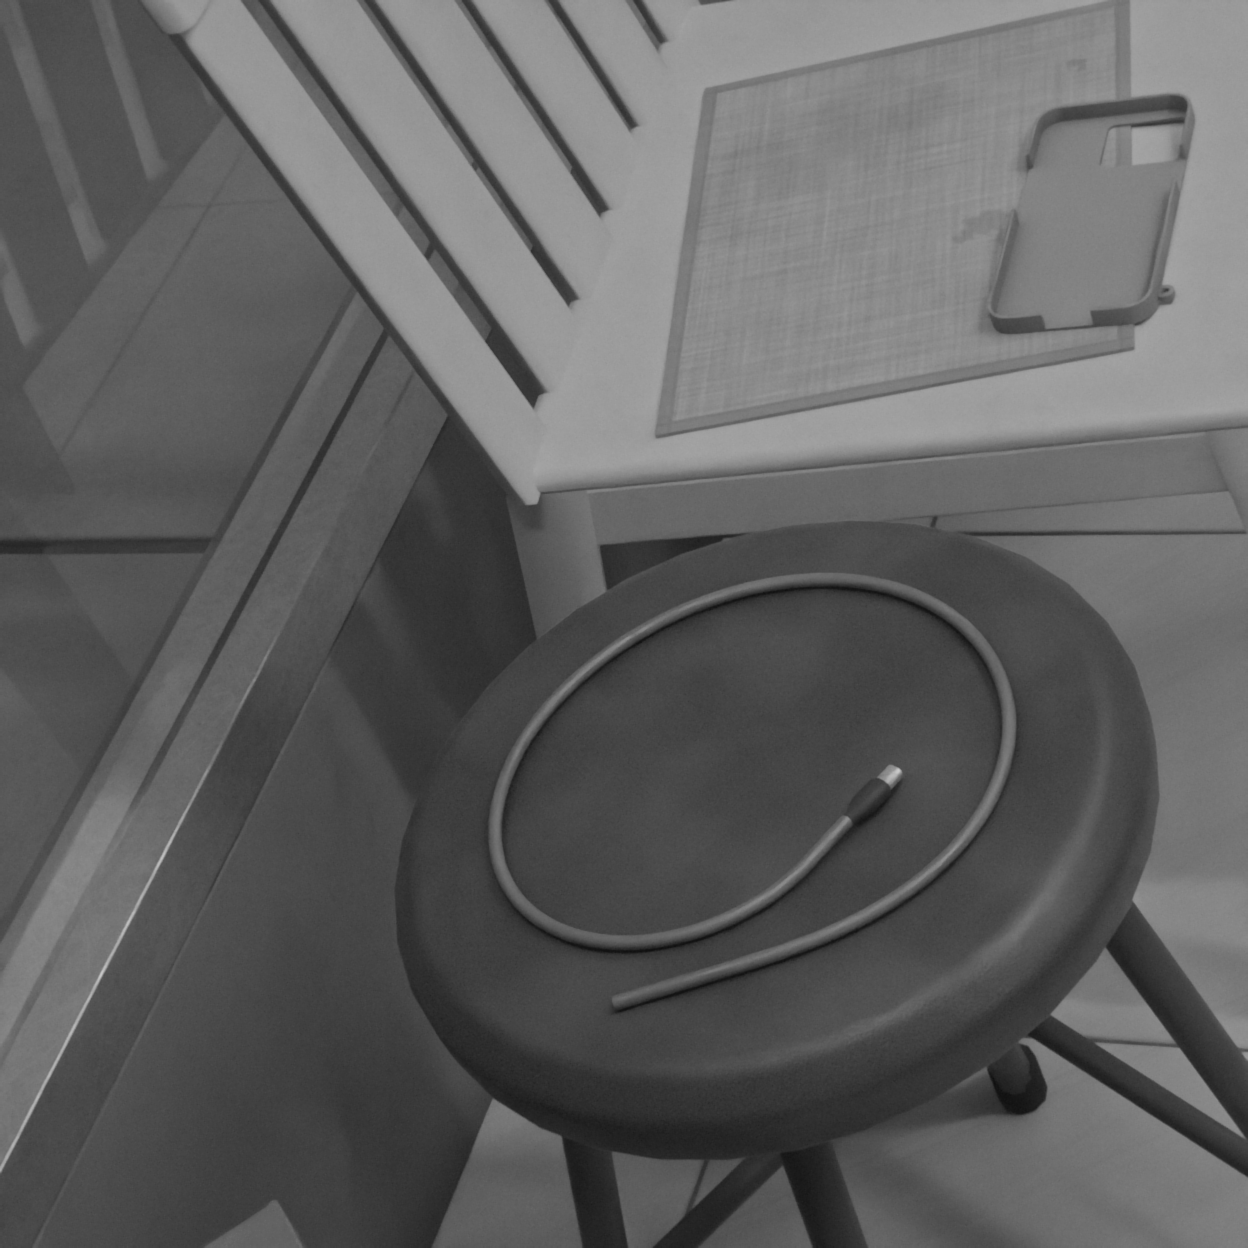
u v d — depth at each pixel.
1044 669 1.313
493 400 1.587
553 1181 1.862
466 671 1.886
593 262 1.702
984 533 2.133
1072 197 1.614
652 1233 1.812
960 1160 1.780
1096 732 1.280
